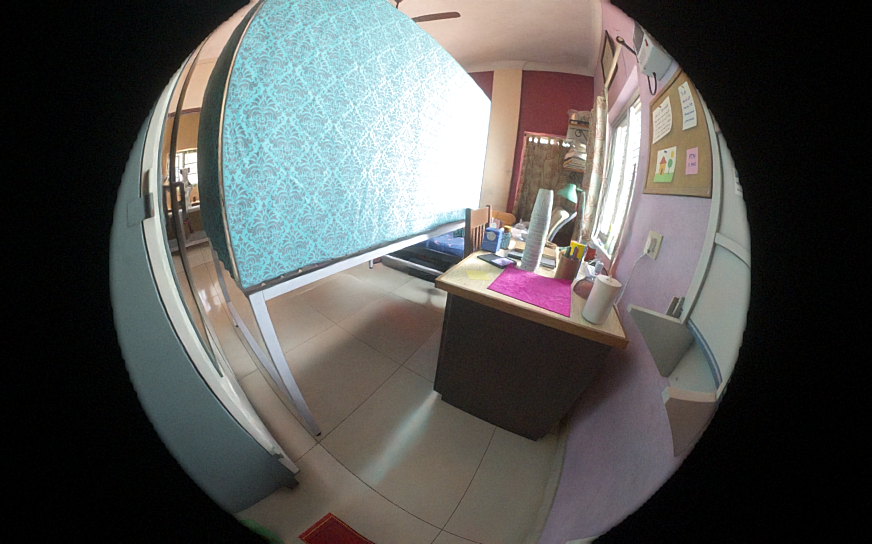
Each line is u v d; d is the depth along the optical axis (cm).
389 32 44.2
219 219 34.7
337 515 40.0
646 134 56.7
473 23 141.8
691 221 30.5
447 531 39.2
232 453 26.8
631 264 68.0
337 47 35.2
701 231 26.0
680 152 31.8
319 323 139.6
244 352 100.8
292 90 32.7
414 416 86.1
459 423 83.9
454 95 85.6
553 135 233.0
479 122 116.6
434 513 46.3
